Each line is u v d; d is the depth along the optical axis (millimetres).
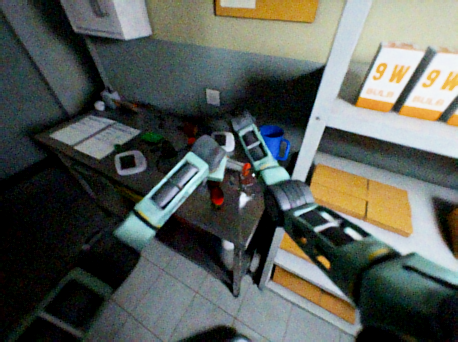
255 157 542
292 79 832
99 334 1158
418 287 189
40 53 1794
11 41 1674
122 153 921
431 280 184
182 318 1216
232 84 982
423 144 367
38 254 1493
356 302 241
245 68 900
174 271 1414
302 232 362
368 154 875
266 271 1092
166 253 1507
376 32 625
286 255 988
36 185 1997
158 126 1186
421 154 776
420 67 373
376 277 208
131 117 1306
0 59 1654
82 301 280
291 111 922
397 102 428
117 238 368
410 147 779
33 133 2003
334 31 672
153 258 1479
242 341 944
